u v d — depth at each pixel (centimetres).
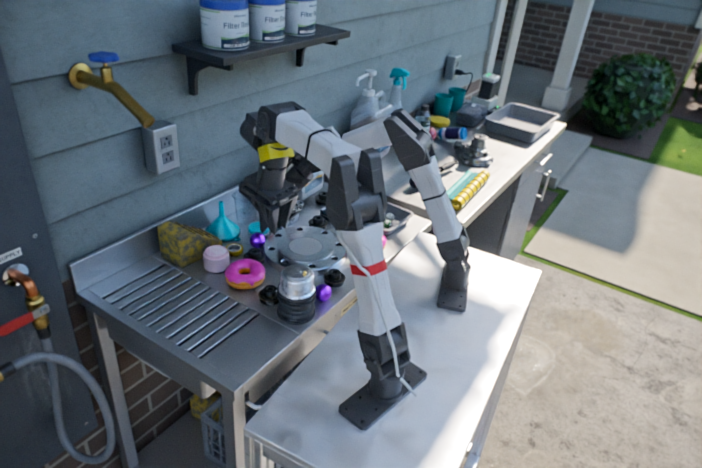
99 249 130.4
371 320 96.4
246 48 128.9
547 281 303.2
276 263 141.8
